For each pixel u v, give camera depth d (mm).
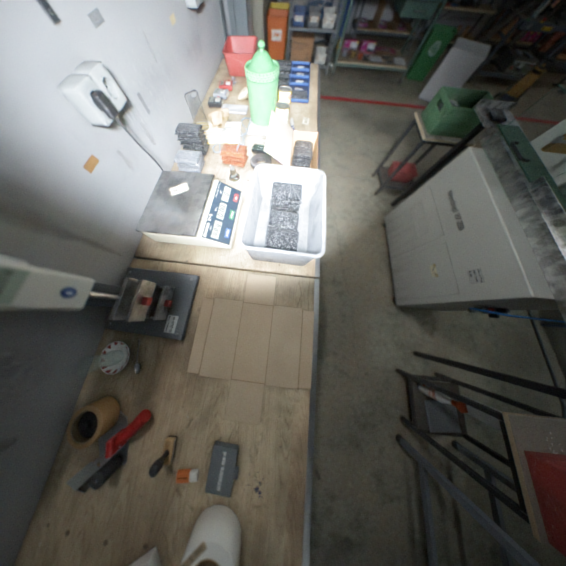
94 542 332
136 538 335
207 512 342
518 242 655
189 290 496
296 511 351
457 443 1011
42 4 276
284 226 520
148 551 328
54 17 293
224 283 524
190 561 283
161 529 340
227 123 782
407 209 1256
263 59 577
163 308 449
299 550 330
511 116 852
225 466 364
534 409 701
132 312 344
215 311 491
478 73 2393
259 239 572
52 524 340
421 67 2353
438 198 1006
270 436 396
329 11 2093
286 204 527
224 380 436
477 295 756
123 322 465
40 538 332
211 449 387
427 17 1839
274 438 395
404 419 1050
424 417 971
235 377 437
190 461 379
